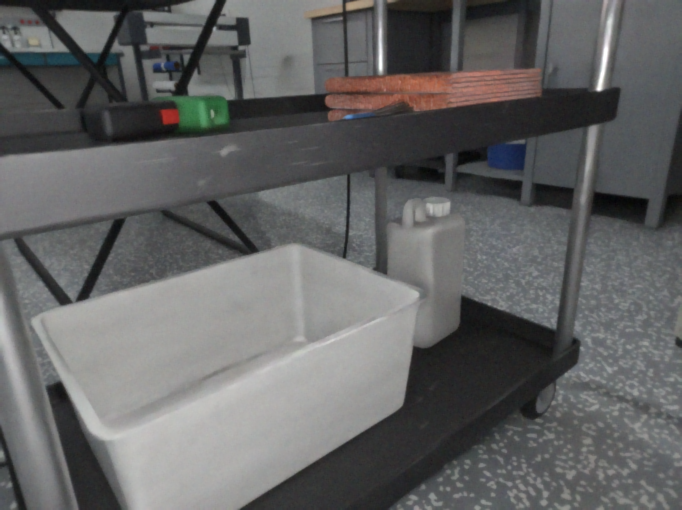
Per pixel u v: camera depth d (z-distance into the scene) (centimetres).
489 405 63.0
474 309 91.8
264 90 450.2
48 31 594.8
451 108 43.9
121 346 67.1
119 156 27.2
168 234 191.5
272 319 82.0
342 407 58.5
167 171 29.1
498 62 267.7
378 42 90.4
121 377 67.8
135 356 68.5
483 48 272.5
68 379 47.2
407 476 54.2
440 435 62.5
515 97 60.2
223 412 46.6
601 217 191.7
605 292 129.1
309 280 81.5
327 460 59.2
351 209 217.0
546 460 75.1
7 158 24.1
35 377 28.6
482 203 218.3
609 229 177.5
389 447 60.8
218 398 45.6
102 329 65.2
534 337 83.3
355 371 57.8
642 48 165.2
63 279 151.4
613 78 173.9
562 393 90.1
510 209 207.4
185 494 47.0
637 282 134.2
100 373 66.0
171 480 45.3
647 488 69.9
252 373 46.8
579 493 69.3
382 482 51.9
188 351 73.4
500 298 127.8
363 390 60.1
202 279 72.9
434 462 57.2
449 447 58.5
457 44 217.7
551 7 184.3
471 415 65.9
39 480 29.9
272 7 410.4
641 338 107.2
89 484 57.3
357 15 259.6
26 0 106.2
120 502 51.2
